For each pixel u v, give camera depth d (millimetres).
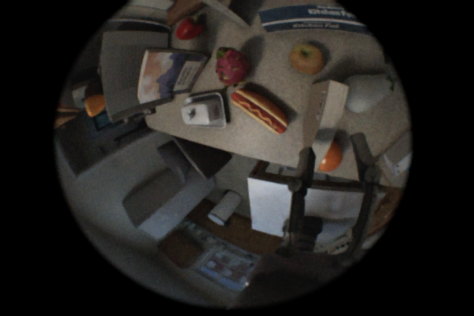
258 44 207
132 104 291
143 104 330
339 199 255
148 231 947
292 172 1334
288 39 168
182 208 1541
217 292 796
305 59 135
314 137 106
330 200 277
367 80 85
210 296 670
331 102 79
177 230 2256
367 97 92
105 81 175
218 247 2022
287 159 314
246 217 2475
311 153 85
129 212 971
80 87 227
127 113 282
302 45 129
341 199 250
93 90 207
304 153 88
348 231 464
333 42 116
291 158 305
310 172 77
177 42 302
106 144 2270
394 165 81
